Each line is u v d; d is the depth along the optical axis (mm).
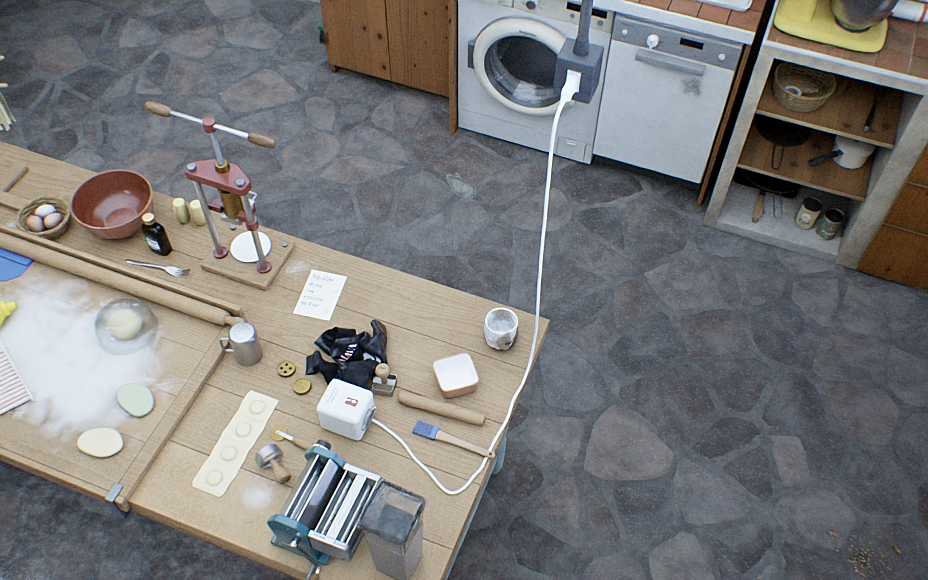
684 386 3265
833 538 2942
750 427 3172
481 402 2306
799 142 3497
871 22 2855
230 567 2861
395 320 2449
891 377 3298
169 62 4246
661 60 3224
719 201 3572
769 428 3173
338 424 2194
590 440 3136
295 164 3875
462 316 2459
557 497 3012
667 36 3173
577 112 3676
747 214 3678
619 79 3397
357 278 2529
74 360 2336
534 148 3950
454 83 3769
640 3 3133
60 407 2257
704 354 3345
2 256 2520
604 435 3147
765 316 3448
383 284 2518
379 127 4015
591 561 2889
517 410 3199
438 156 3916
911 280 3488
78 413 2248
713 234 3680
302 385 2316
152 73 4199
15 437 2208
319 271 2540
